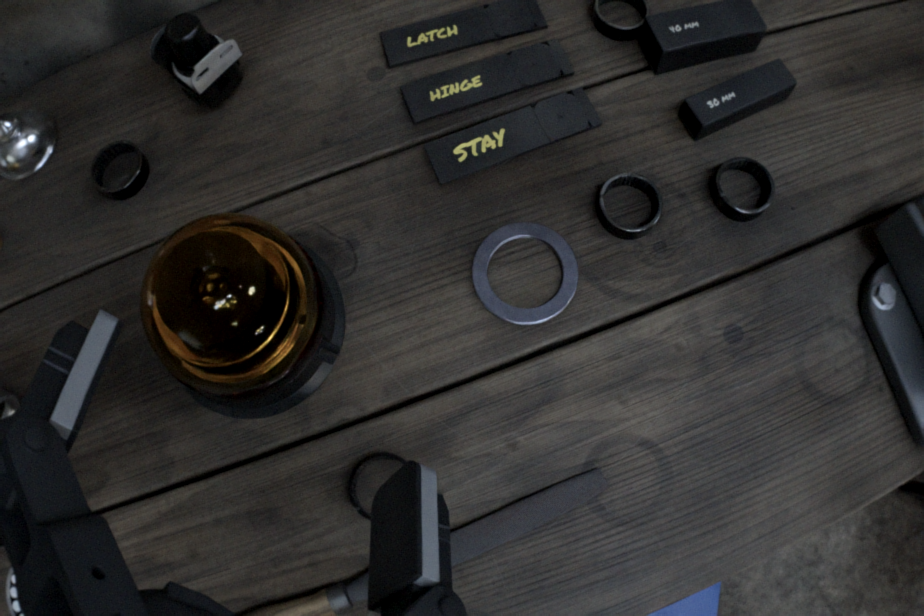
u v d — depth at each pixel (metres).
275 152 0.644
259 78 0.667
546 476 0.557
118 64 0.682
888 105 0.639
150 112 0.663
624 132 0.637
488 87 0.648
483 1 0.682
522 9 0.672
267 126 0.652
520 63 0.654
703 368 0.575
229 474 0.565
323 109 0.654
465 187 0.627
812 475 0.547
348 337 0.594
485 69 0.653
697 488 0.549
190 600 0.131
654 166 0.627
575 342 0.587
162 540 0.551
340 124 0.649
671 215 0.613
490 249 0.605
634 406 0.569
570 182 0.625
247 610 0.534
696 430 0.562
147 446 0.574
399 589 0.175
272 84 0.665
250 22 0.687
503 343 0.588
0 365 0.598
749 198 0.616
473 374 0.585
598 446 0.562
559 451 0.562
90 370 0.150
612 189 0.622
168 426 0.578
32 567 0.122
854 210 0.609
